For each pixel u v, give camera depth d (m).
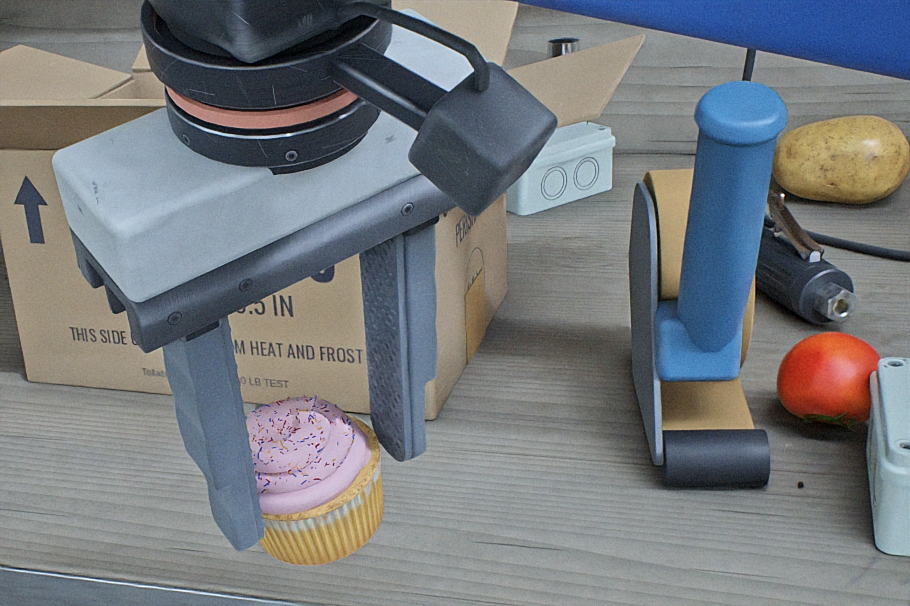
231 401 0.422
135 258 0.350
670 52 1.184
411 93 0.318
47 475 0.757
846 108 1.156
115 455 0.772
